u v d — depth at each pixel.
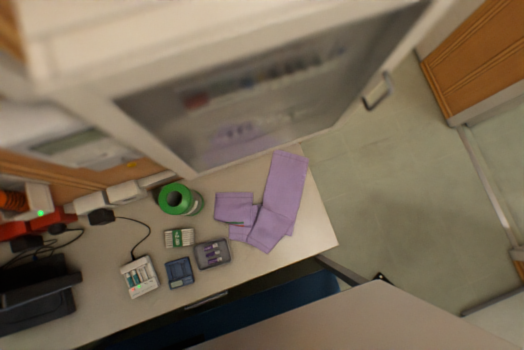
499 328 1.494
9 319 0.886
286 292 1.525
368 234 1.821
